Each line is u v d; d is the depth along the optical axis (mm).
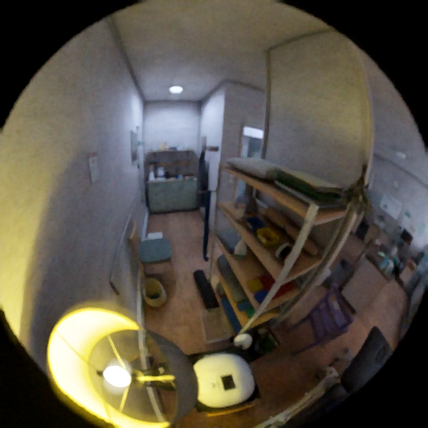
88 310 235
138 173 2463
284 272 525
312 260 663
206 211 1278
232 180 2405
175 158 3310
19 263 108
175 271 2004
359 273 1126
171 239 2668
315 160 686
